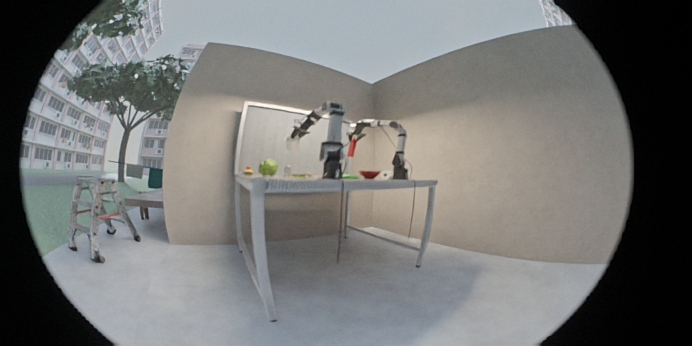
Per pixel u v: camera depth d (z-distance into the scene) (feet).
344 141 6.744
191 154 4.482
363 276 3.491
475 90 4.236
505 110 3.474
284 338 1.324
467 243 4.245
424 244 3.721
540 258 1.946
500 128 3.711
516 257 2.657
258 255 1.801
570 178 1.747
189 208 4.355
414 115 6.528
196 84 4.405
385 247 5.371
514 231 3.026
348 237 6.562
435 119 5.734
